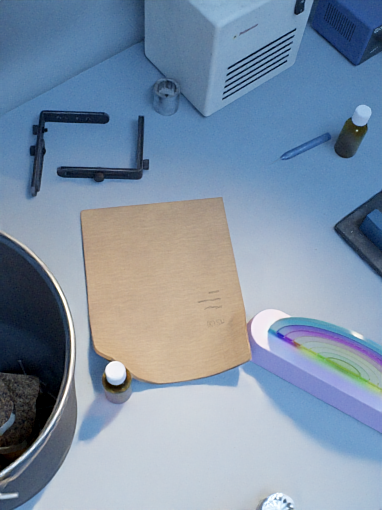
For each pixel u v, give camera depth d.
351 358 0.774
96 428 0.813
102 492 0.780
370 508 0.790
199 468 0.799
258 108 1.055
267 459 0.809
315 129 1.042
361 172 1.010
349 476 0.805
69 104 1.036
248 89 1.044
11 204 0.949
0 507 0.659
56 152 0.994
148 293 0.894
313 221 0.966
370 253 0.929
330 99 1.072
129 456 0.801
